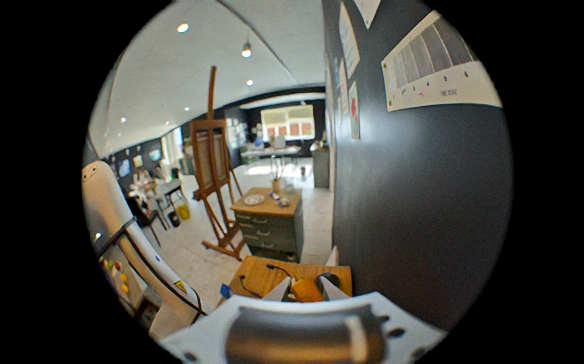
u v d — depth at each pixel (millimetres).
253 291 313
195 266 1117
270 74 2390
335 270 401
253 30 840
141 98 967
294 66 2101
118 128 996
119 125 948
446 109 57
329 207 2346
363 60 233
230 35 818
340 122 874
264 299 81
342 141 857
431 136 90
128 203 809
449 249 52
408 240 129
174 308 52
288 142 6219
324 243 1572
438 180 85
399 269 129
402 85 118
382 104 204
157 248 1157
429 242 85
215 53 1092
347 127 631
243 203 1065
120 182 2586
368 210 327
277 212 927
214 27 559
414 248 110
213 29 586
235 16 509
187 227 1816
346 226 661
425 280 68
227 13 419
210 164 1212
